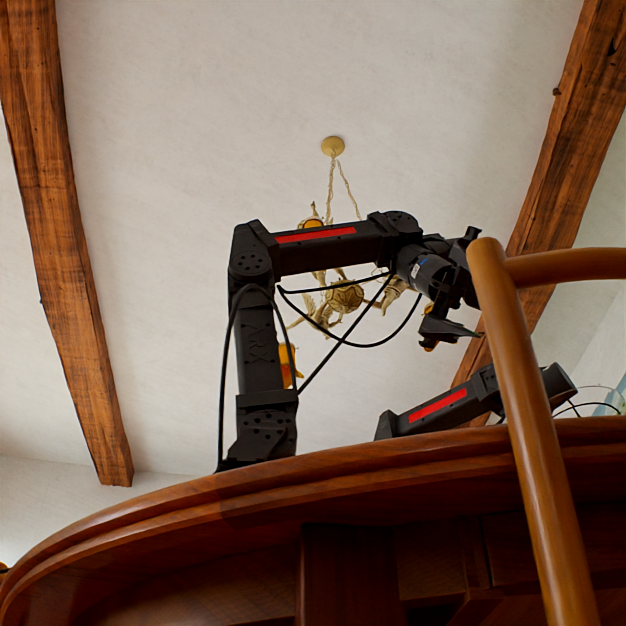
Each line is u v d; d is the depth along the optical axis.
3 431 4.785
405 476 0.454
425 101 2.838
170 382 4.280
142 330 3.910
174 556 0.564
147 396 4.391
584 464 0.446
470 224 3.360
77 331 3.684
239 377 0.709
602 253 0.476
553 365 0.950
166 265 3.535
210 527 0.491
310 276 3.616
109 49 2.600
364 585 0.481
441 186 3.185
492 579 0.472
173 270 3.563
